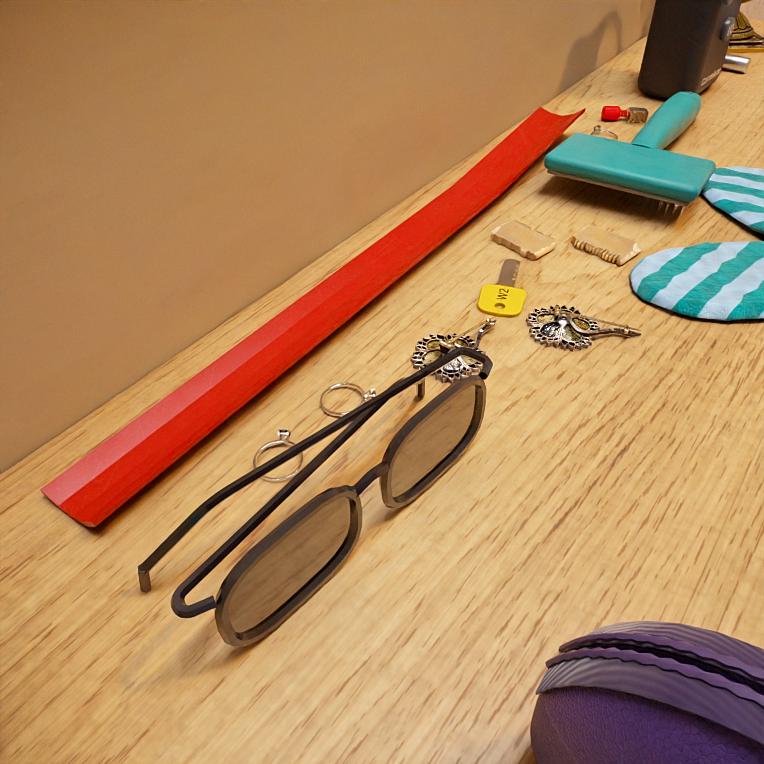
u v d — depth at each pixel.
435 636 0.212
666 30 0.508
